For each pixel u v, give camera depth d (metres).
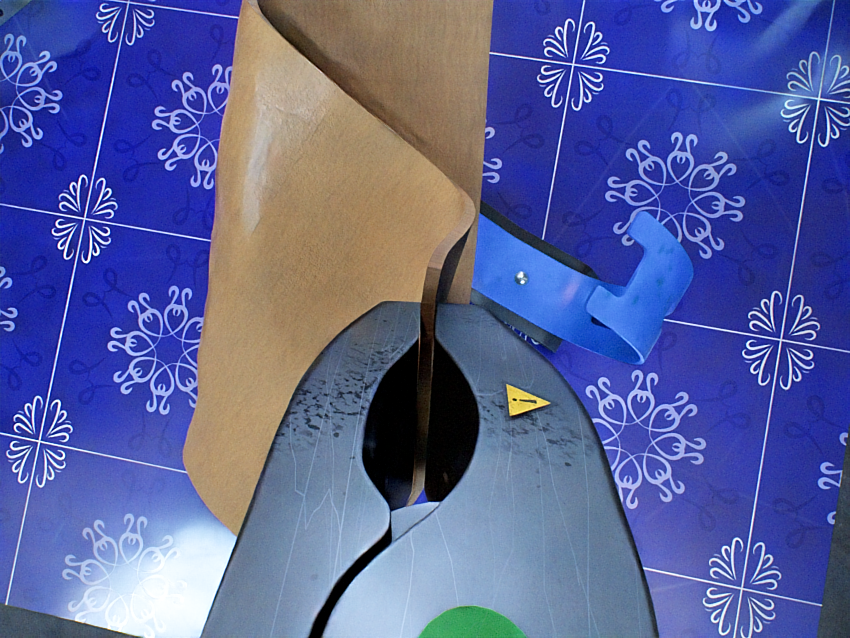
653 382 0.256
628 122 0.262
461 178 0.213
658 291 0.146
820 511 0.248
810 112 0.256
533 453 0.084
